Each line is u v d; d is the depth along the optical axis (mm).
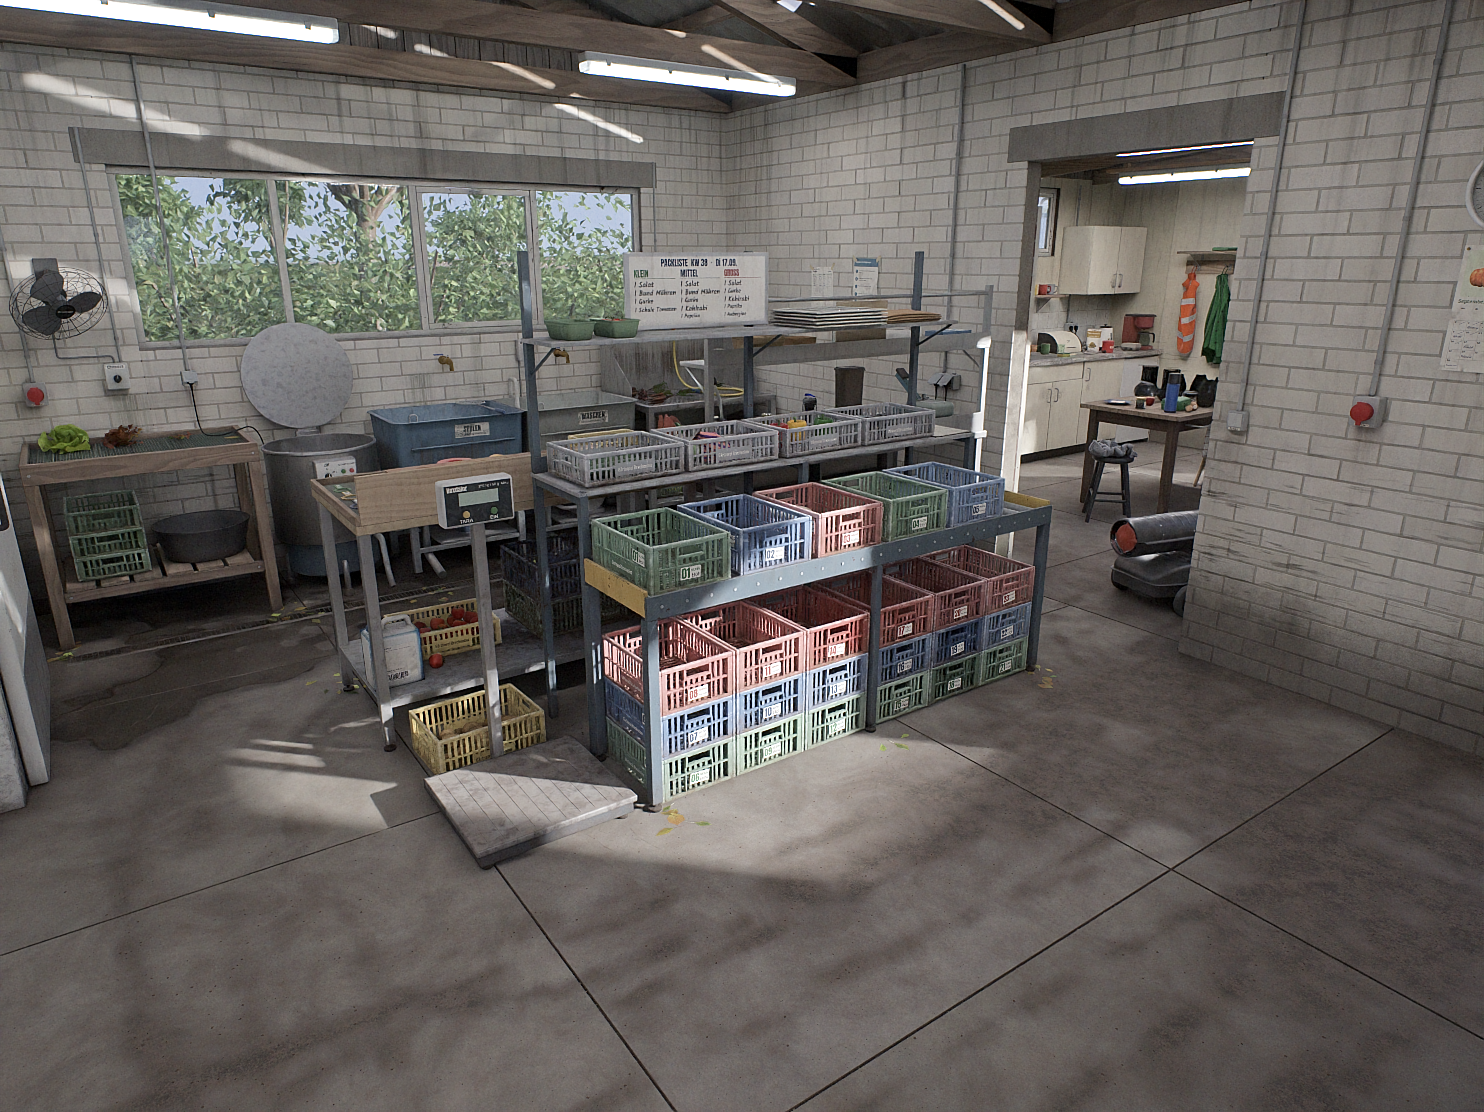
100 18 4393
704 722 3171
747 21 4980
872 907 2655
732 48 4907
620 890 2729
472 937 2541
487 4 4173
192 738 3600
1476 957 2460
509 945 2511
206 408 5095
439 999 2329
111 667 4228
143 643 4484
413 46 5265
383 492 3232
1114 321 9455
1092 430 6827
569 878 2783
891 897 2696
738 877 2785
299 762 3426
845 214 5667
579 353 6267
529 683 4058
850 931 2561
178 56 4595
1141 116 4059
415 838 2975
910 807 3137
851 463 4738
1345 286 3533
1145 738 3582
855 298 4253
